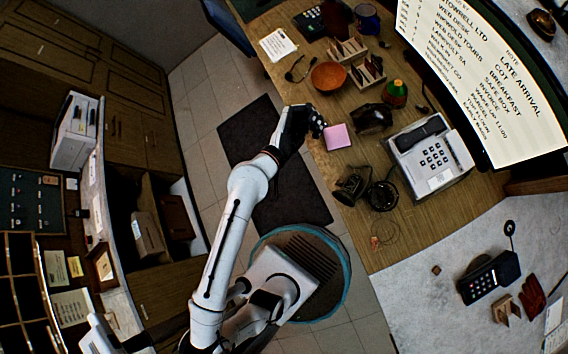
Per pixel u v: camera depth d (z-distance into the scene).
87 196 1.017
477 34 0.241
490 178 0.482
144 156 1.364
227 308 1.400
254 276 0.921
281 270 0.882
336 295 1.073
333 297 1.077
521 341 0.329
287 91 0.743
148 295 0.917
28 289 0.487
